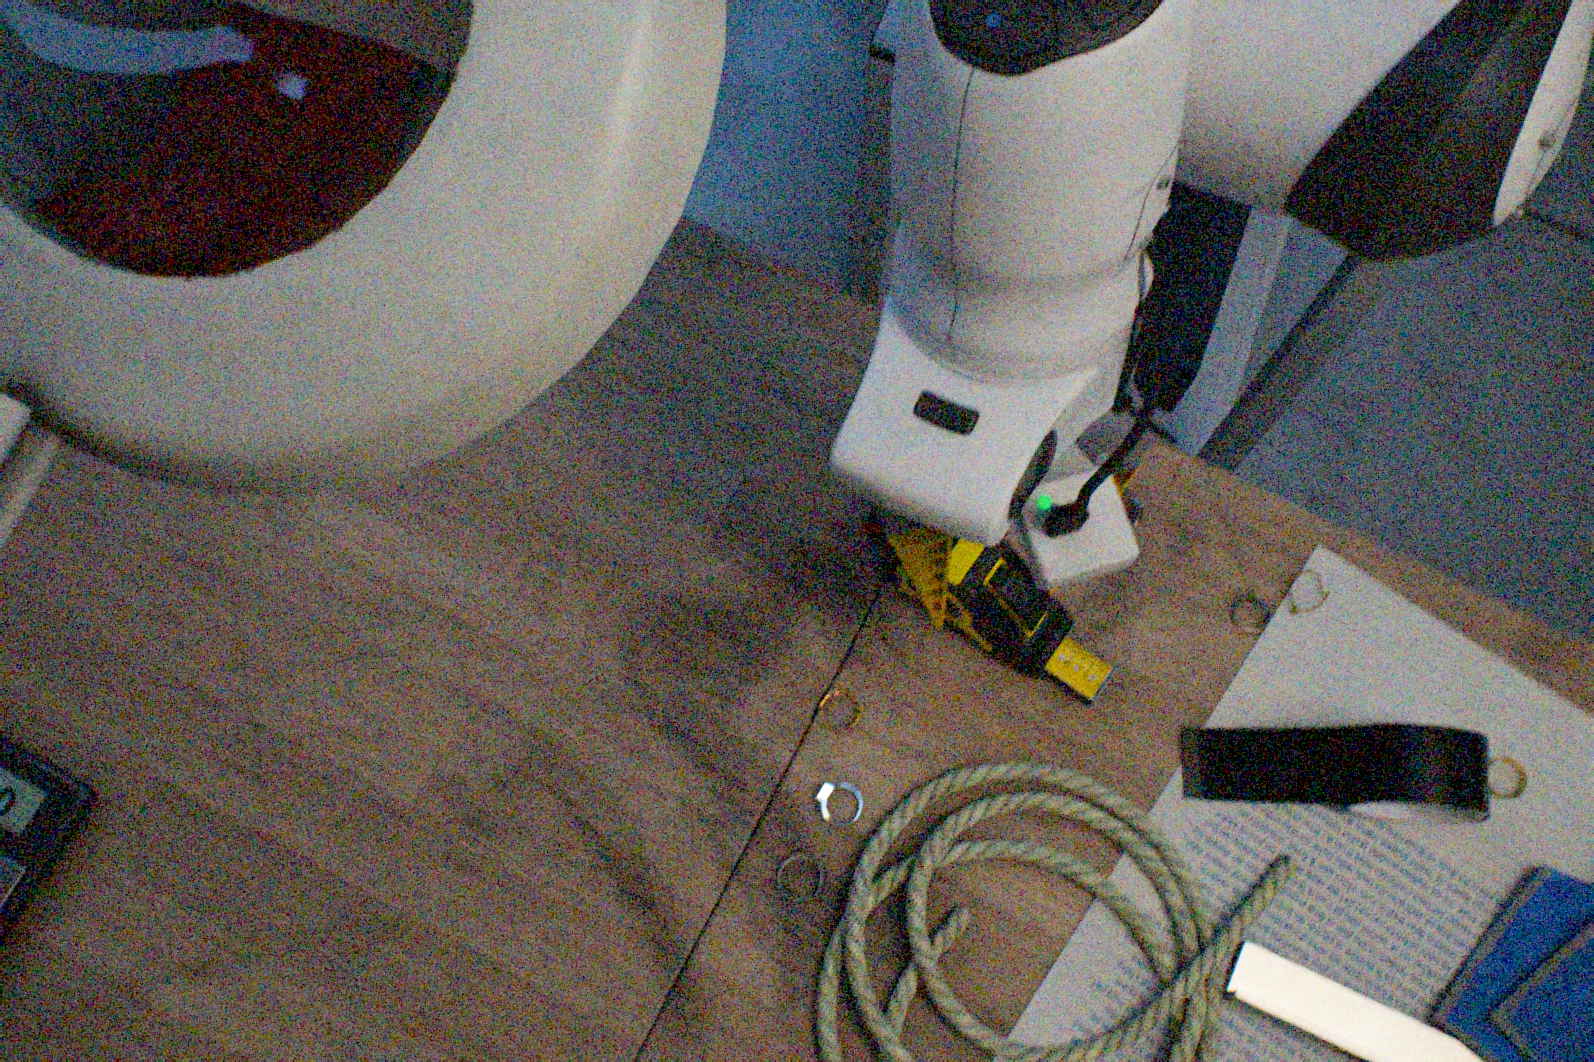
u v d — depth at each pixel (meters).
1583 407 1.772
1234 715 0.767
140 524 0.802
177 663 0.780
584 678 0.776
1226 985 0.725
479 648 0.781
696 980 0.733
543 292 0.300
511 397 0.316
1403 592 0.786
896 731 0.767
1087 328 0.501
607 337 0.831
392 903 0.745
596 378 0.824
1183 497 0.802
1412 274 1.823
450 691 0.775
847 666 0.777
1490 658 0.775
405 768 0.764
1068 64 0.413
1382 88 0.448
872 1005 0.712
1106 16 0.411
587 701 0.773
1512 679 0.771
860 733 0.767
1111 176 0.442
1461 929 0.736
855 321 0.832
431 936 0.740
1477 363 1.789
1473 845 0.748
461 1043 0.726
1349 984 0.729
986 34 0.419
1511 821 0.751
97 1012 0.731
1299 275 1.824
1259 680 0.772
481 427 0.320
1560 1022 0.711
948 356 0.520
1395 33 0.447
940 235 0.474
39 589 0.792
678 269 0.842
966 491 0.512
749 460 0.810
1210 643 0.779
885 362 0.531
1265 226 1.600
